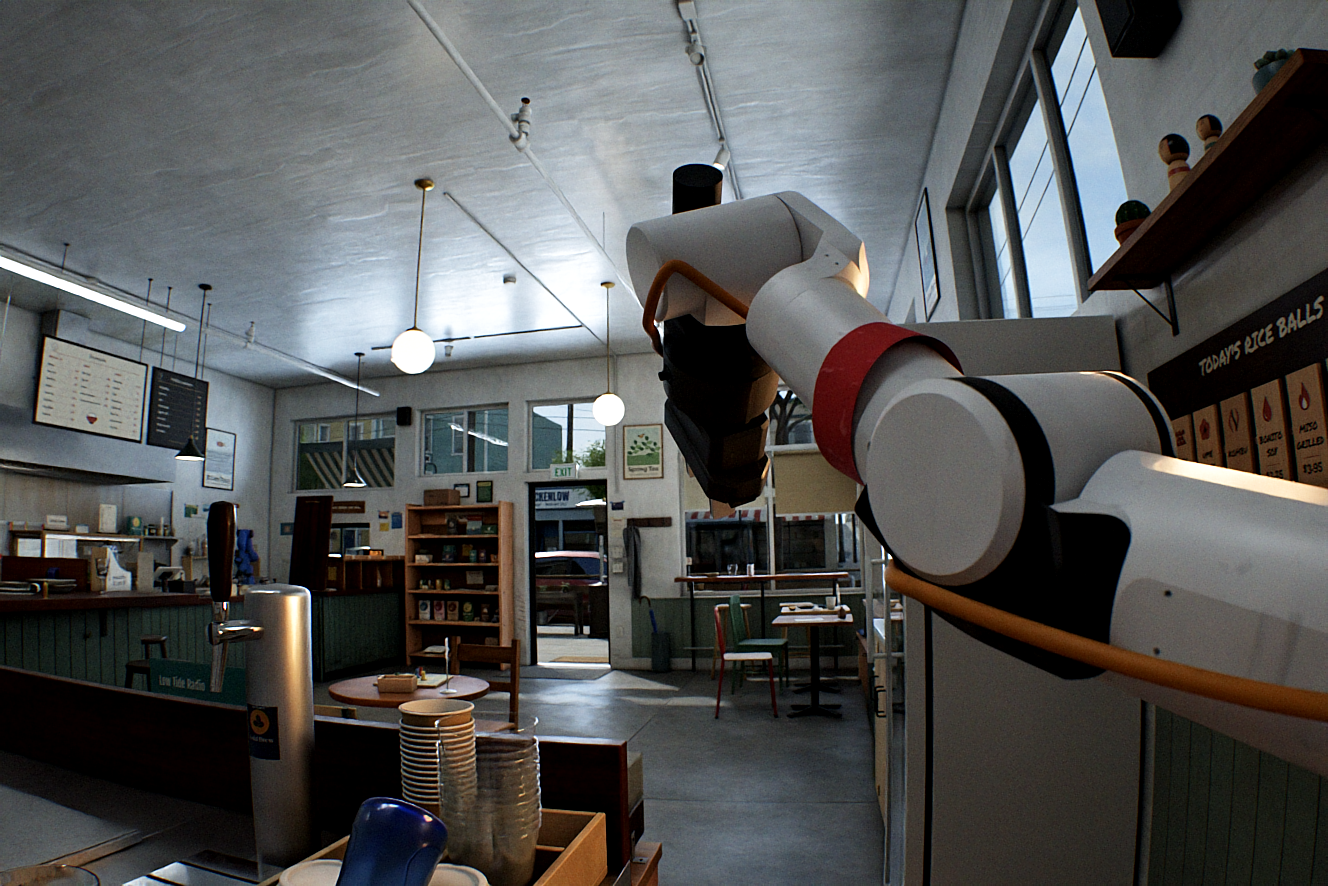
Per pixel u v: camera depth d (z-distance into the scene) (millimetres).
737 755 4437
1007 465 236
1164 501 218
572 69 3326
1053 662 234
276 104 3377
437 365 8787
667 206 4851
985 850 1631
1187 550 203
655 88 3507
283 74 3141
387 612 8200
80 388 4770
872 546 7736
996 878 1614
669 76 3407
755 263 457
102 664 3133
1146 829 1530
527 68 3298
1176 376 1410
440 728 740
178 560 7702
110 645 3198
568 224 5087
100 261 4994
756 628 7878
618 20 2978
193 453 5493
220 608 691
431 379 9062
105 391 5007
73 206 4084
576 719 5568
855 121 3791
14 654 2650
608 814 801
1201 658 195
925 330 1824
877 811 3273
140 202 4184
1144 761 1583
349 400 9288
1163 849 1418
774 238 457
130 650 3321
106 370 5018
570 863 662
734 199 4719
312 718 778
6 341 5584
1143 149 1459
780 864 2740
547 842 786
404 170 4194
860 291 420
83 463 5681
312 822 747
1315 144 851
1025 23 2293
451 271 5853
